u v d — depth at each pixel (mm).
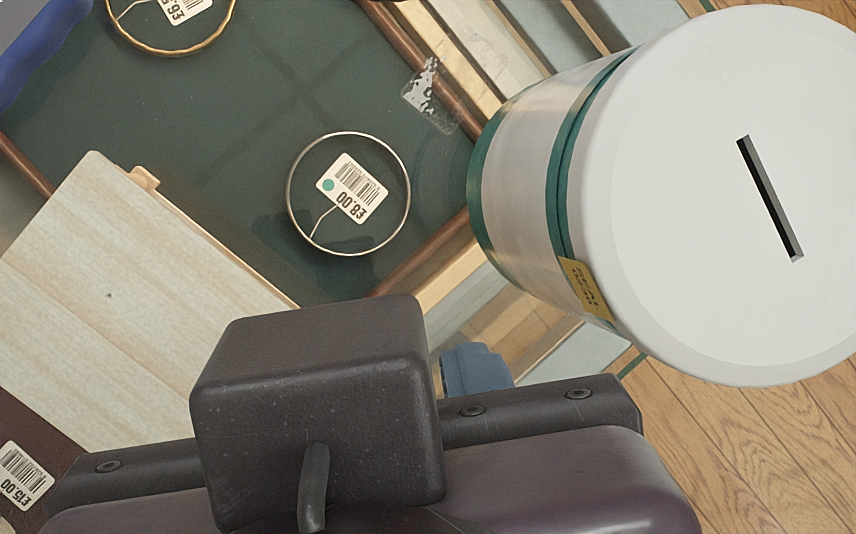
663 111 224
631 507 125
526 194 280
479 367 204
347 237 567
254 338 146
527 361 397
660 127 224
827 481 1428
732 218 229
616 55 268
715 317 230
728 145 227
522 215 286
